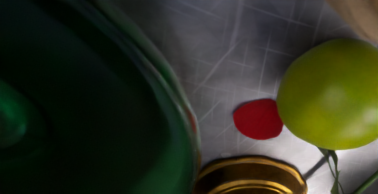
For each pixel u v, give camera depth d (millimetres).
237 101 214
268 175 254
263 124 231
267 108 223
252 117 225
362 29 113
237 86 206
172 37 176
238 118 223
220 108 216
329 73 159
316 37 192
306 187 288
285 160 264
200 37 179
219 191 247
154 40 176
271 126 232
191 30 176
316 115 168
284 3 175
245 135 232
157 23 170
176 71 191
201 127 224
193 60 188
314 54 165
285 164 263
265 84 209
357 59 160
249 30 182
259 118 227
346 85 159
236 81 203
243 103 216
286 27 184
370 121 170
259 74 203
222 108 216
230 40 184
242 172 248
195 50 184
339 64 158
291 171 268
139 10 165
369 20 111
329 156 270
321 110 166
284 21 182
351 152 272
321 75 160
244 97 213
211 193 248
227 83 203
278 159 261
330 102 163
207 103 211
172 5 165
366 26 113
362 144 188
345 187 306
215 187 246
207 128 225
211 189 247
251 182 247
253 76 203
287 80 173
